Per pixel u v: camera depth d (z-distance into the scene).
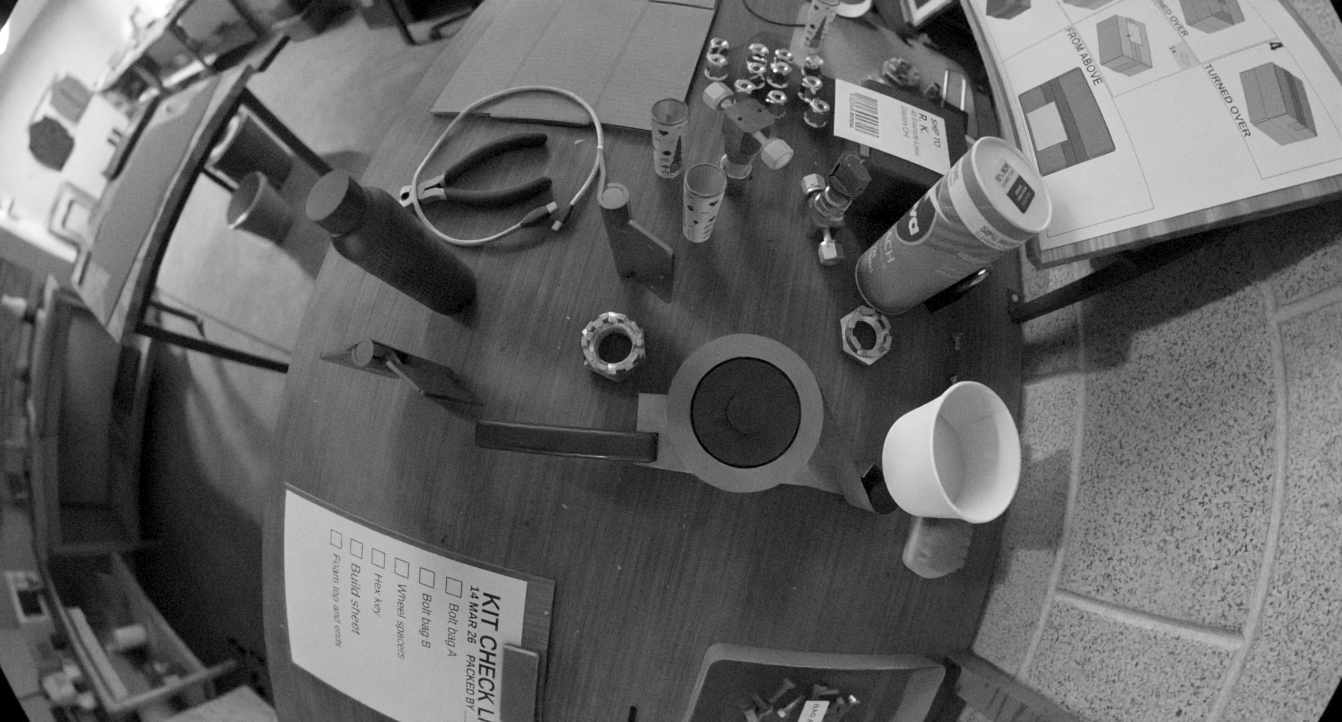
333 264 0.348
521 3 0.422
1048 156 0.212
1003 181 0.184
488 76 0.390
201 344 0.692
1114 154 0.159
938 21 0.460
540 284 0.347
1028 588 0.258
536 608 0.290
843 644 0.291
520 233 0.357
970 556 0.306
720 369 0.282
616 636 0.290
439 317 0.339
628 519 0.311
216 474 1.091
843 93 0.312
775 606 0.299
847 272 0.357
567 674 0.281
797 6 0.440
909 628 0.293
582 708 0.274
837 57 0.413
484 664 0.275
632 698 0.278
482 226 0.358
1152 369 0.187
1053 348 0.314
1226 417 0.107
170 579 0.923
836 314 0.349
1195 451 0.131
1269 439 0.066
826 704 0.258
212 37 1.283
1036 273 0.352
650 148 0.378
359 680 0.259
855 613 0.297
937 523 0.278
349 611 0.276
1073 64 0.181
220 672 0.759
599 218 0.361
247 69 0.554
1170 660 0.084
